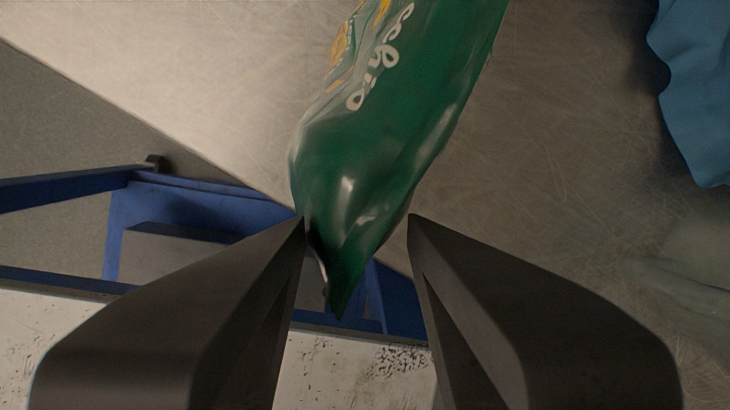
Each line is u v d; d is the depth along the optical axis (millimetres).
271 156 334
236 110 330
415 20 143
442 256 110
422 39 137
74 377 70
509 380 77
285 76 329
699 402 358
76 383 70
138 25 323
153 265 922
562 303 87
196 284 96
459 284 99
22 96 1199
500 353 79
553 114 335
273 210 1019
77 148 1214
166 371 71
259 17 325
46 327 327
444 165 337
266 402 112
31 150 1212
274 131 332
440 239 121
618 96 335
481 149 337
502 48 330
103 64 325
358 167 129
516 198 340
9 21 321
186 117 330
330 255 133
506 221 342
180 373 71
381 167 132
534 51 331
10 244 1233
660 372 72
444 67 132
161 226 982
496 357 81
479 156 337
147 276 924
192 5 323
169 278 98
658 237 345
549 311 84
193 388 71
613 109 336
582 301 87
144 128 1213
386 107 137
